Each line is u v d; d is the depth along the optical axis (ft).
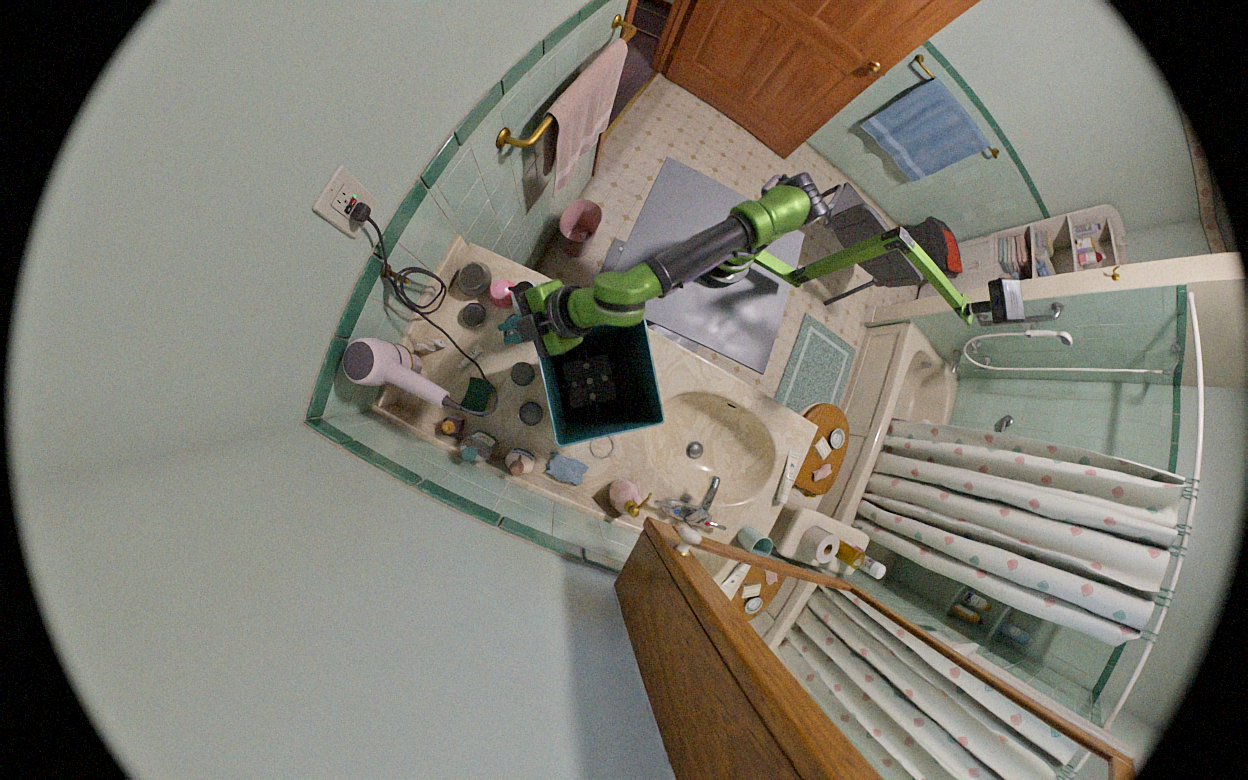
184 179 0.316
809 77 3.858
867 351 6.480
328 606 0.646
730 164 5.825
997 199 4.081
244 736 0.194
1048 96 1.539
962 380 5.857
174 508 0.437
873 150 5.290
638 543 1.632
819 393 6.461
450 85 1.181
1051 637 2.098
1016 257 4.294
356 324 1.598
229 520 0.599
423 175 1.462
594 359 2.842
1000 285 1.375
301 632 0.511
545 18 1.343
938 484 3.971
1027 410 4.079
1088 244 2.525
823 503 6.017
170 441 0.548
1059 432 3.293
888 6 1.910
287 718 0.298
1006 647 2.618
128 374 0.331
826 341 6.427
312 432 1.428
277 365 1.090
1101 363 2.367
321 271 1.149
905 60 2.966
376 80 0.775
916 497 4.282
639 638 1.168
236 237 0.613
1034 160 2.709
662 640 1.033
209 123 0.293
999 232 4.633
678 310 2.968
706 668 0.779
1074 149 1.817
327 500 1.058
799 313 6.297
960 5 1.206
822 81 3.790
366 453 1.557
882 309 6.198
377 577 0.884
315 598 0.636
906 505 4.387
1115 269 1.421
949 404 5.913
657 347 2.954
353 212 1.121
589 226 5.247
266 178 0.613
